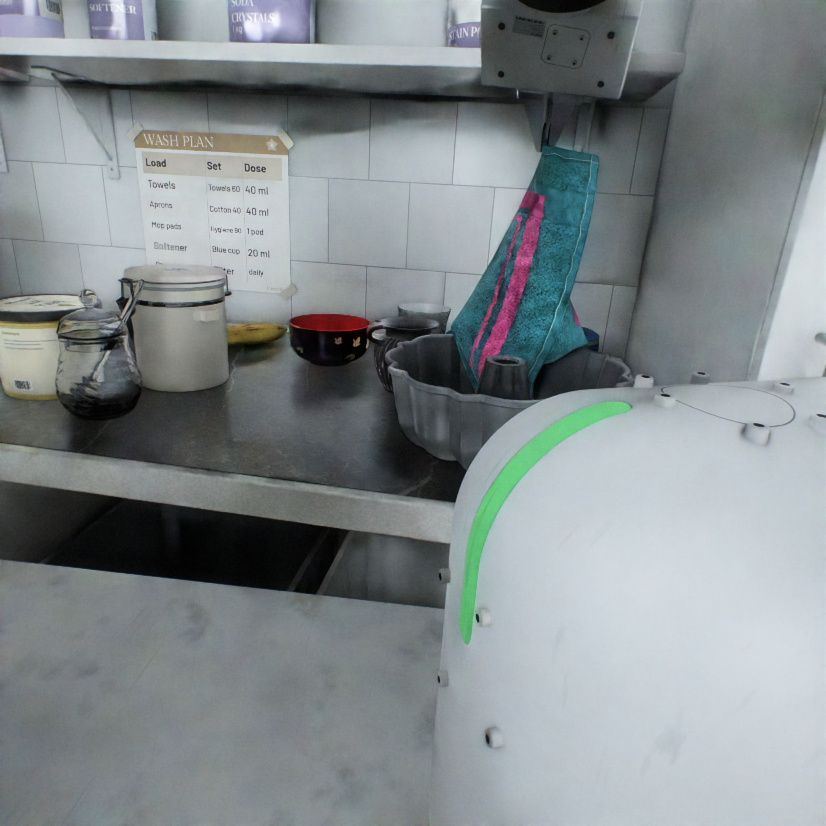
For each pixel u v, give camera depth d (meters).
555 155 0.640
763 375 0.513
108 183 1.132
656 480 0.122
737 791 0.112
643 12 0.904
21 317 0.673
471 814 0.161
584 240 0.656
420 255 1.079
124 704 0.355
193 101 1.054
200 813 0.296
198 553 1.289
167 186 1.113
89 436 0.629
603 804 0.125
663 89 0.933
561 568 0.123
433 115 0.996
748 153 0.589
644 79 0.765
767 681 0.109
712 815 0.115
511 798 0.144
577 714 0.123
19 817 0.290
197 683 0.372
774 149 0.528
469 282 1.081
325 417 0.717
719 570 0.113
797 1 0.515
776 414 0.146
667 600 0.113
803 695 0.108
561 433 0.139
